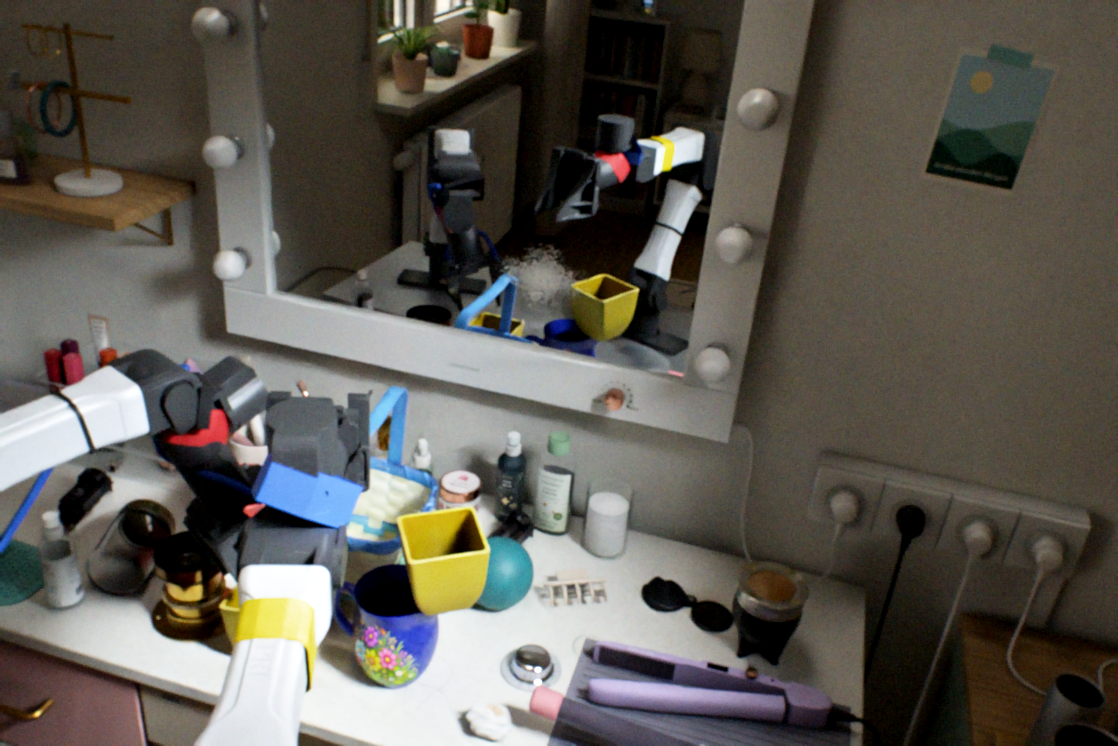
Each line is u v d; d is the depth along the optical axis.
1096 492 1.260
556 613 1.290
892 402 1.284
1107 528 1.277
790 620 1.196
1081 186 1.109
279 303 1.434
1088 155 1.093
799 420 1.333
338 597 1.172
